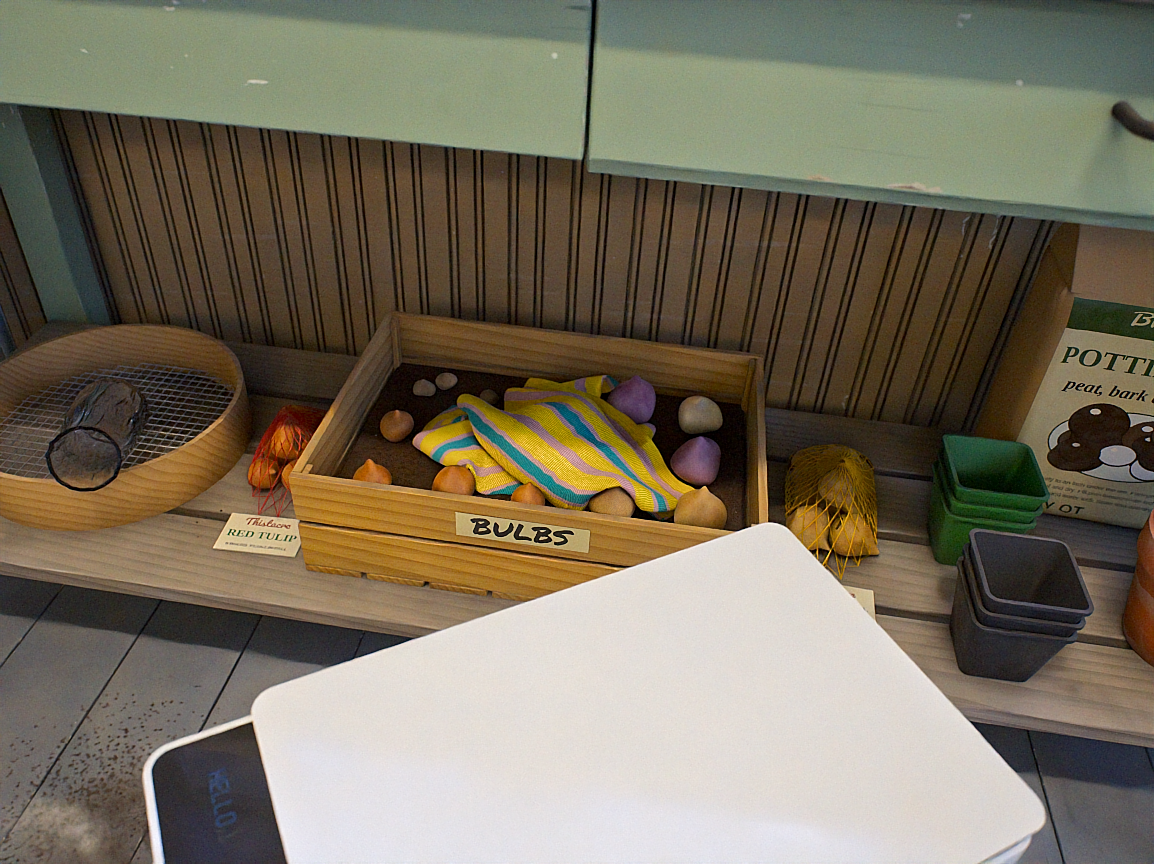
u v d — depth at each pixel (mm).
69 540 980
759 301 1241
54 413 1150
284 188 1243
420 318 1123
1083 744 1069
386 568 941
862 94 503
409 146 1181
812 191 560
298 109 556
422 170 1198
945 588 984
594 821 476
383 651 556
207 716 1047
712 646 570
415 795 483
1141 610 898
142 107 570
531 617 582
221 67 547
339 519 907
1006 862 494
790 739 520
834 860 465
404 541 912
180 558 967
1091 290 912
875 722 532
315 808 475
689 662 560
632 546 870
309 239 1288
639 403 1050
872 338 1250
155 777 504
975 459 1005
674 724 525
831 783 500
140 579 941
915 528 1055
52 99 576
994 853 472
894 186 530
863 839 475
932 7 472
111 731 1025
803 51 494
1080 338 939
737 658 564
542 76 522
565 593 599
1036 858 956
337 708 523
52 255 1257
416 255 1276
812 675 556
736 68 504
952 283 1185
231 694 1070
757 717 531
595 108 529
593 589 603
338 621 926
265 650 1122
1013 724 869
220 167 1238
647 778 497
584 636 572
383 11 514
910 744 521
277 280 1335
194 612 1163
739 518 961
